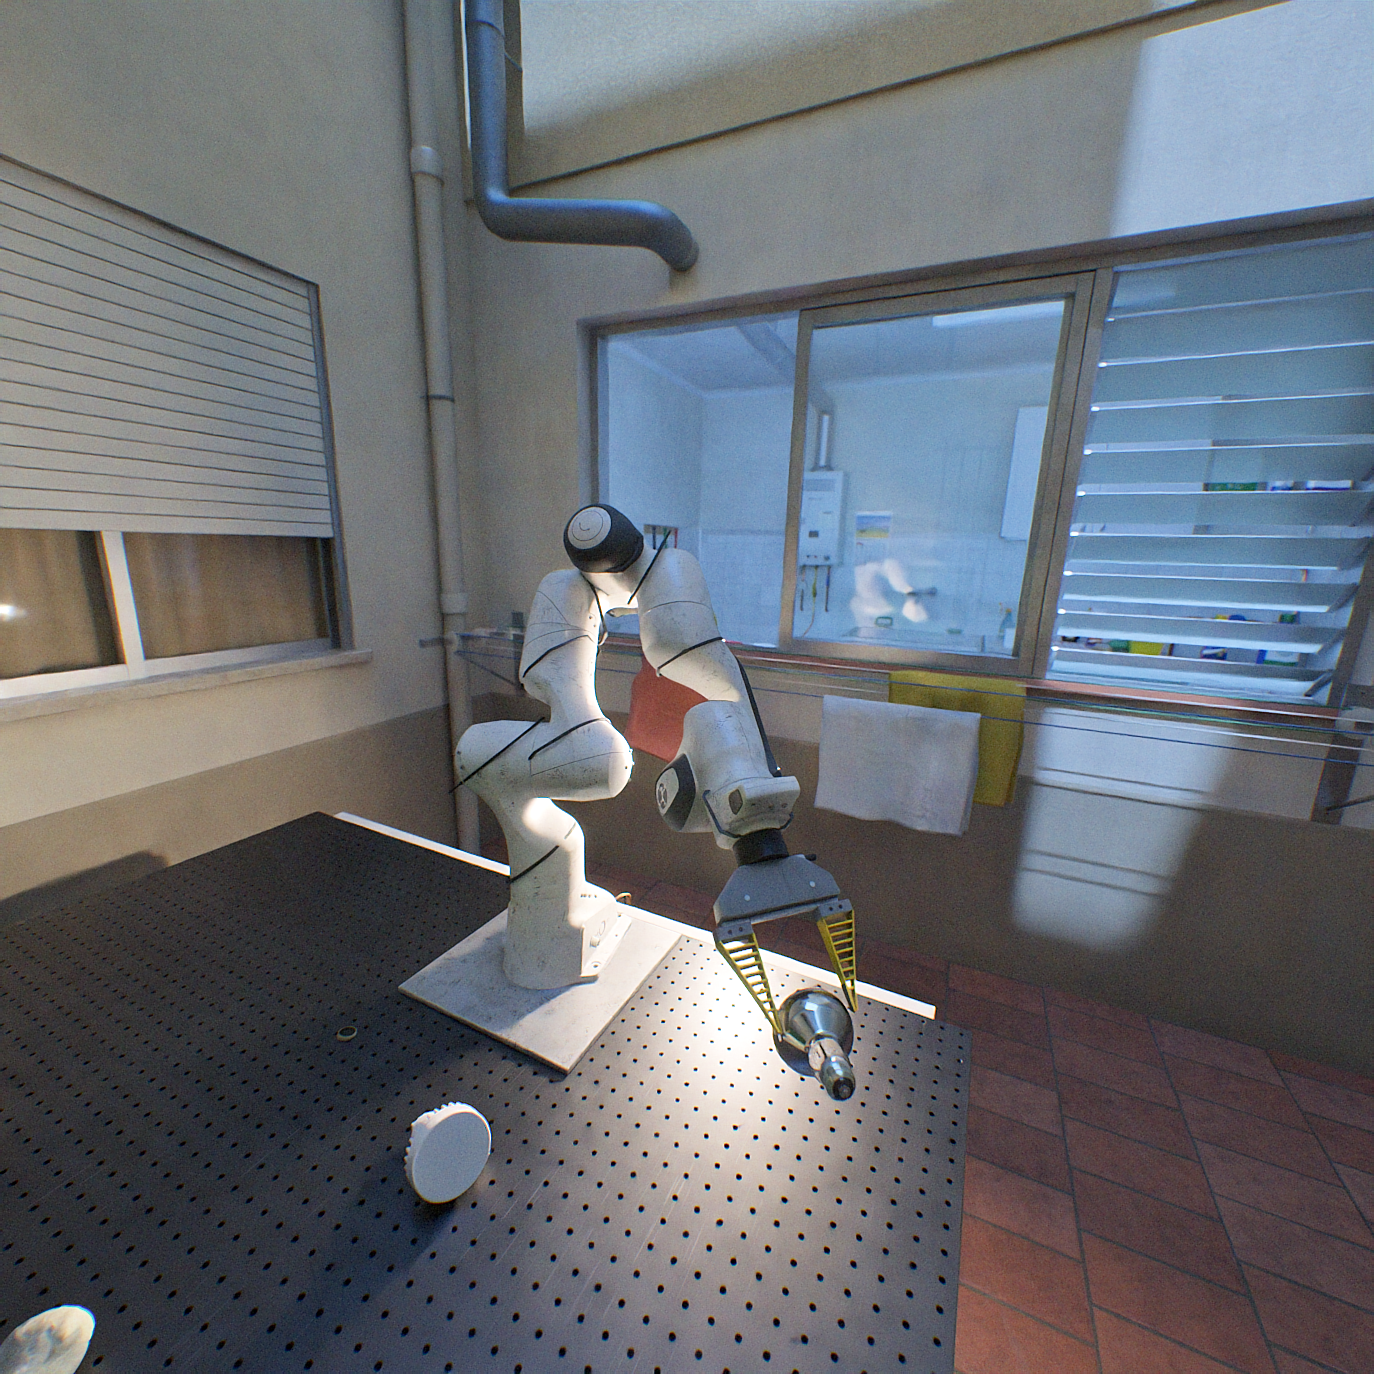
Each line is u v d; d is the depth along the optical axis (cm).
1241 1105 157.7
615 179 207.0
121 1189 61.2
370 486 210.7
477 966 93.5
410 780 240.7
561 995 88.0
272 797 192.1
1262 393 316.9
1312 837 162.6
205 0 153.5
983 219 166.6
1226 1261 122.3
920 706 167.8
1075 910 190.9
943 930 210.0
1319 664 318.3
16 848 140.1
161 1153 64.9
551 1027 82.1
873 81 169.4
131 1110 69.6
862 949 215.8
